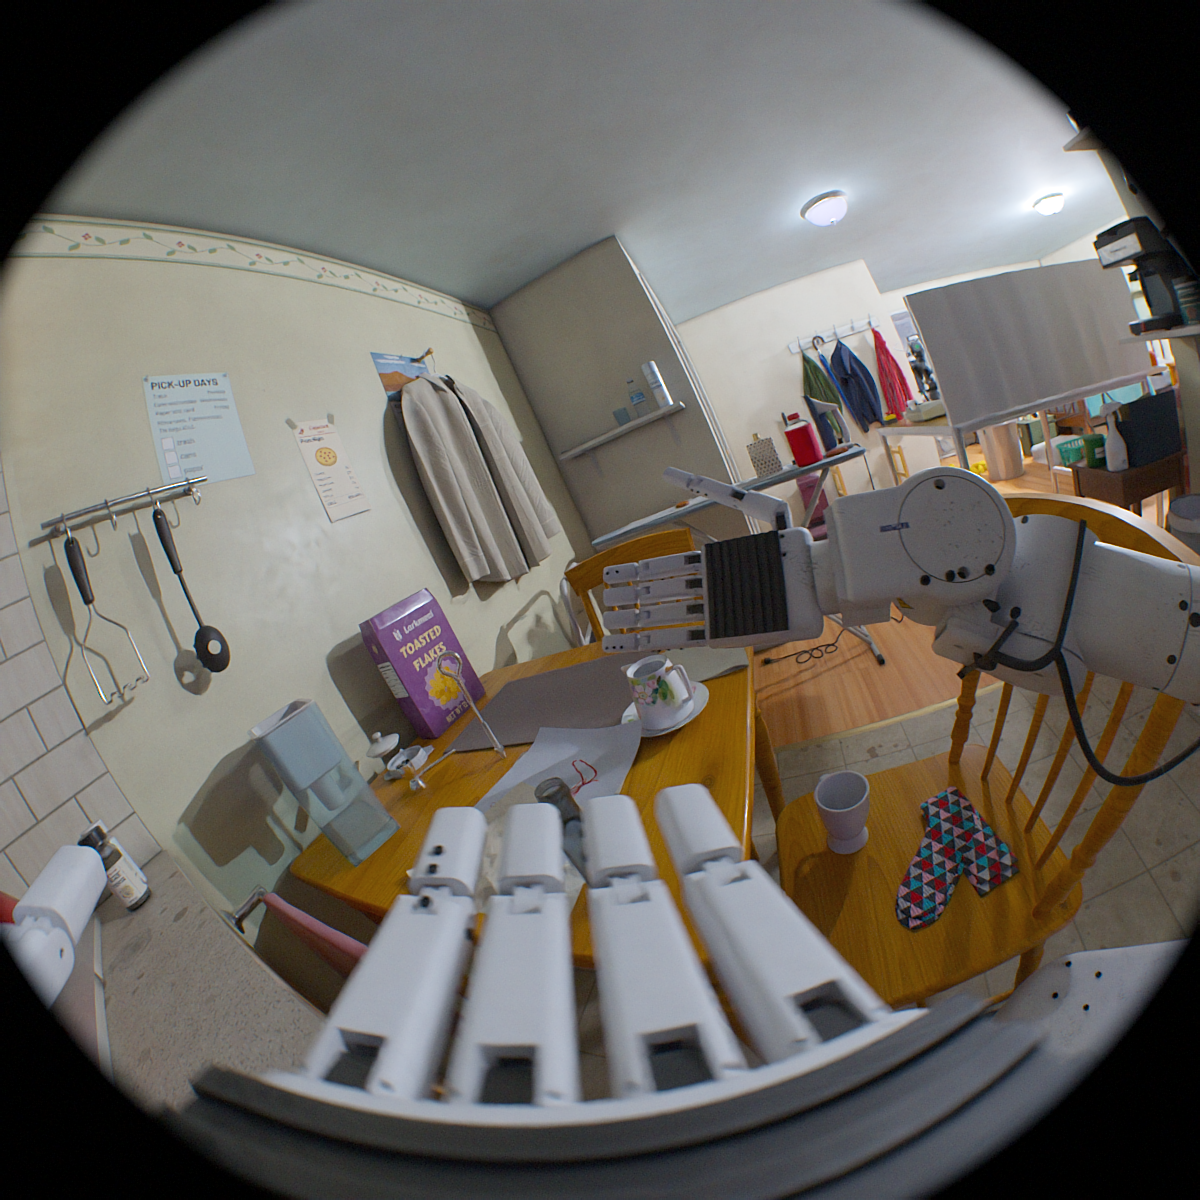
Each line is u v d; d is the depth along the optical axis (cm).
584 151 95.7
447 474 118.3
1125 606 11.4
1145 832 34.8
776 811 96.5
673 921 5.9
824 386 306.6
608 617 35.3
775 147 106.4
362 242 99.6
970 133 75.2
